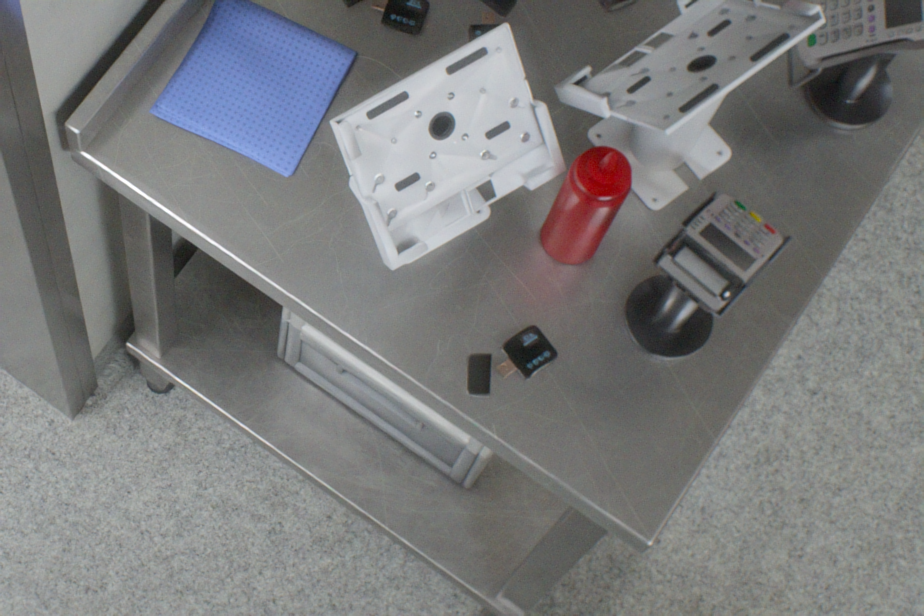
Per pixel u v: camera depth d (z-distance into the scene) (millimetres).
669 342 1736
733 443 2607
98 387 2646
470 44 1618
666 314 1708
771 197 1797
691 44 1691
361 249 1786
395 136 1624
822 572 2541
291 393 2437
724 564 2548
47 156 1848
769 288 1765
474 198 1799
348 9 1876
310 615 2533
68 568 2562
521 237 1787
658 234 1786
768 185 1802
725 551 2554
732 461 2598
